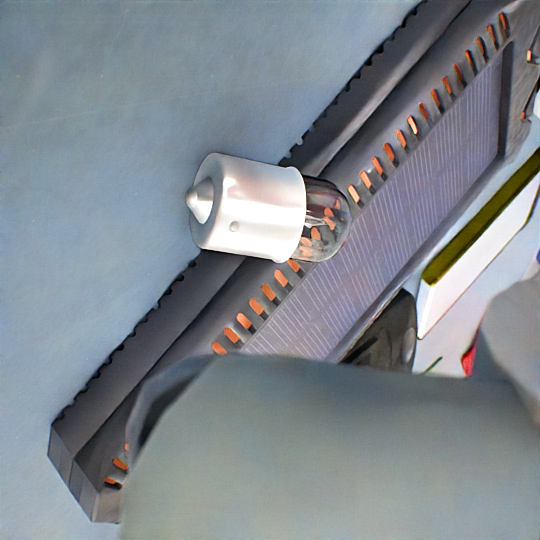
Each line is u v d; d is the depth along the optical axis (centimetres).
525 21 16.0
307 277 16.4
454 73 15.4
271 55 13.3
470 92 17.0
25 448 15.1
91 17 9.8
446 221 21.3
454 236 29.3
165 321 15.2
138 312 15.2
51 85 10.0
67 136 10.8
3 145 10.0
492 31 15.7
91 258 13.0
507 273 42.3
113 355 15.3
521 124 20.4
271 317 15.5
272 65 13.5
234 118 13.6
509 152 21.2
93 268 13.2
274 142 15.1
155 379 5.6
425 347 37.8
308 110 15.4
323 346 20.2
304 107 15.2
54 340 13.6
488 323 5.3
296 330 17.9
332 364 5.2
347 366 5.3
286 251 13.5
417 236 20.5
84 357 14.7
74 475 15.1
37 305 12.6
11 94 9.5
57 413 15.2
